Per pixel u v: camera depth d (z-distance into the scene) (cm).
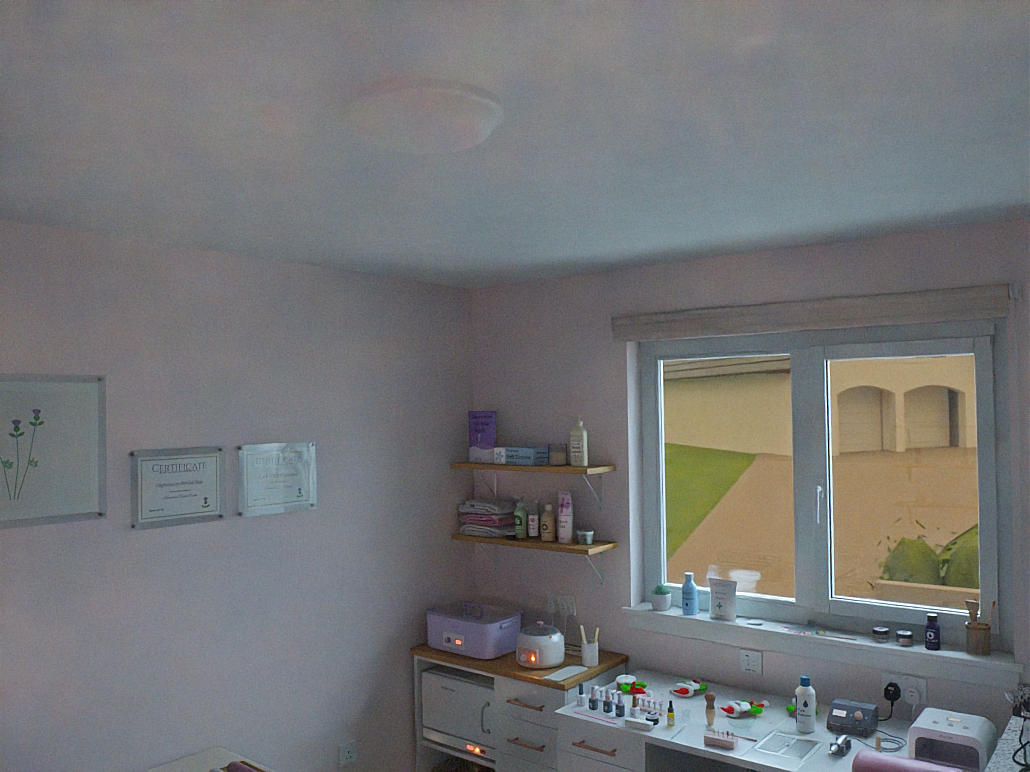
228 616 296.5
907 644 281.3
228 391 299.7
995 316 260.6
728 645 320.2
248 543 304.0
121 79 141.7
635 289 348.3
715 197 231.6
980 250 268.2
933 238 277.2
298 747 317.6
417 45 131.3
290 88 148.0
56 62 133.7
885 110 162.6
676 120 168.1
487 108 152.9
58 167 191.8
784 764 246.3
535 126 170.8
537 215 251.1
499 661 341.3
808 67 141.5
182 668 281.9
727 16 122.5
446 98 146.9
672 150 188.1
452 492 389.6
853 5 118.9
